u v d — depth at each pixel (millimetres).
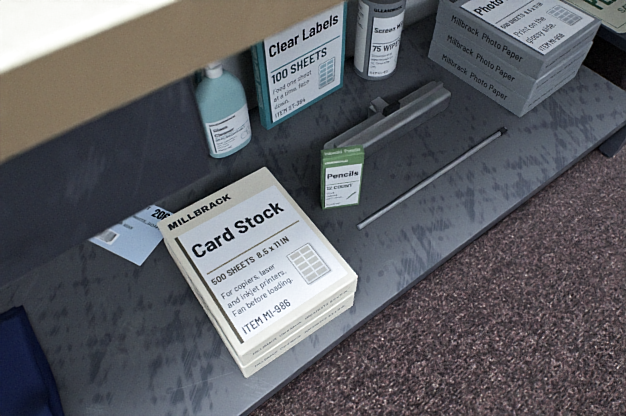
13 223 270
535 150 1072
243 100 992
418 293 1098
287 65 1016
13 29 177
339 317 854
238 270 790
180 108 289
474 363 1010
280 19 231
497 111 1140
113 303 872
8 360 806
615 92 1176
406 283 891
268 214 852
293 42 985
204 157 329
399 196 1003
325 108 1149
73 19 180
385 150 1074
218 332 827
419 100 1076
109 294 882
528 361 1012
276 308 753
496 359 1015
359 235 950
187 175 331
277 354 805
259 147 1080
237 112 993
